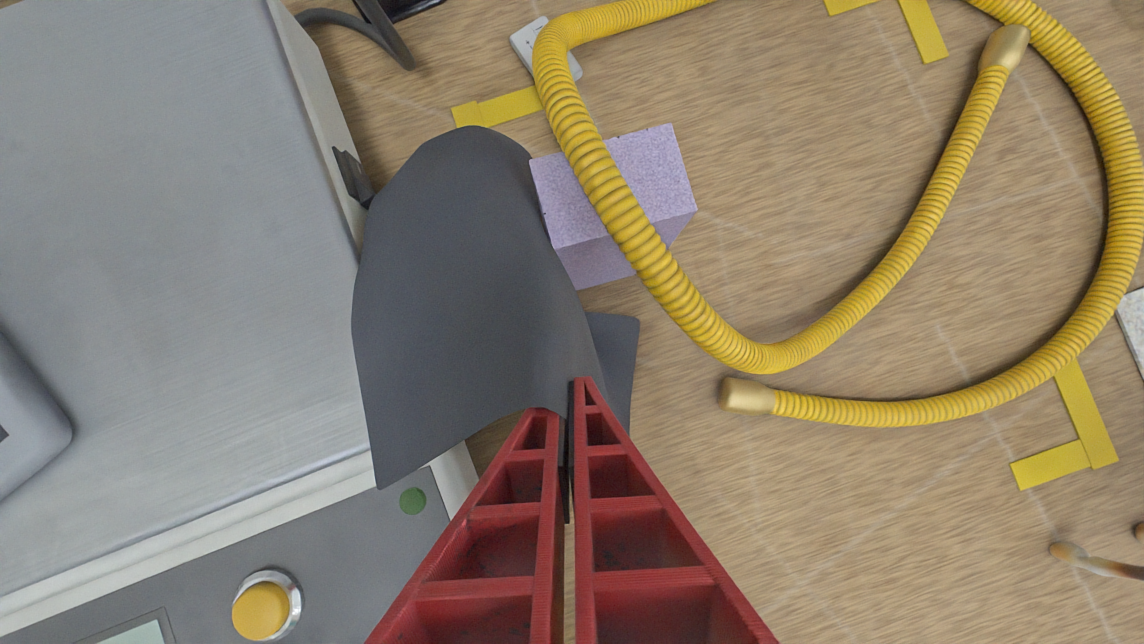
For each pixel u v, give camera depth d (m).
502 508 0.072
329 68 0.266
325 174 0.185
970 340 0.254
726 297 0.256
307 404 0.174
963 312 0.255
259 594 0.192
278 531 0.203
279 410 0.174
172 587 0.201
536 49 0.169
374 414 0.153
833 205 0.260
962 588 0.244
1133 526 0.246
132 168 0.181
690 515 0.247
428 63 0.266
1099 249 0.257
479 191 0.149
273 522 0.204
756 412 0.235
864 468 0.249
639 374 0.253
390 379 0.144
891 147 0.262
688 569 0.060
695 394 0.252
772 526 0.246
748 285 0.256
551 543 0.065
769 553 0.245
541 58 0.162
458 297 0.128
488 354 0.108
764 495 0.248
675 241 0.258
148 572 0.203
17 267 0.178
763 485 0.248
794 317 0.255
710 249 0.258
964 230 0.258
